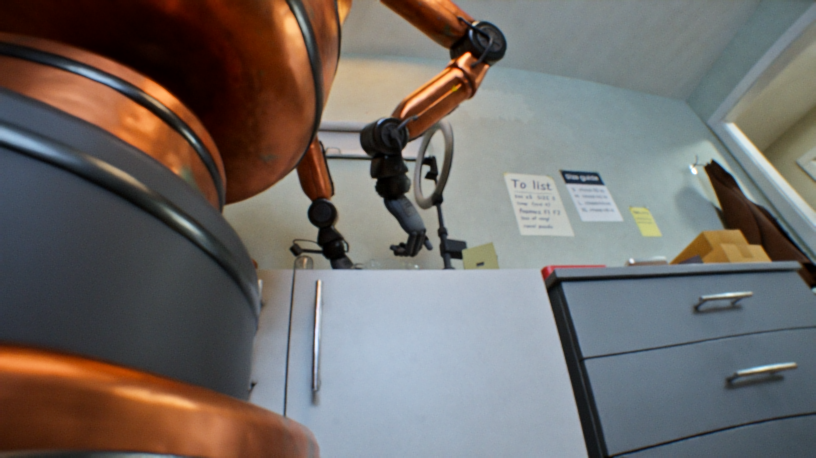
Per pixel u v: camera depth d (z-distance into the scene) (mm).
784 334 708
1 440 62
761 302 754
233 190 417
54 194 117
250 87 312
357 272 640
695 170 1734
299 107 355
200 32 262
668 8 1697
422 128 667
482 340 599
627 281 729
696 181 1676
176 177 172
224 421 107
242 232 1121
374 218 1229
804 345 698
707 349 657
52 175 119
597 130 1763
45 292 105
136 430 81
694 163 1716
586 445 578
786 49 1586
